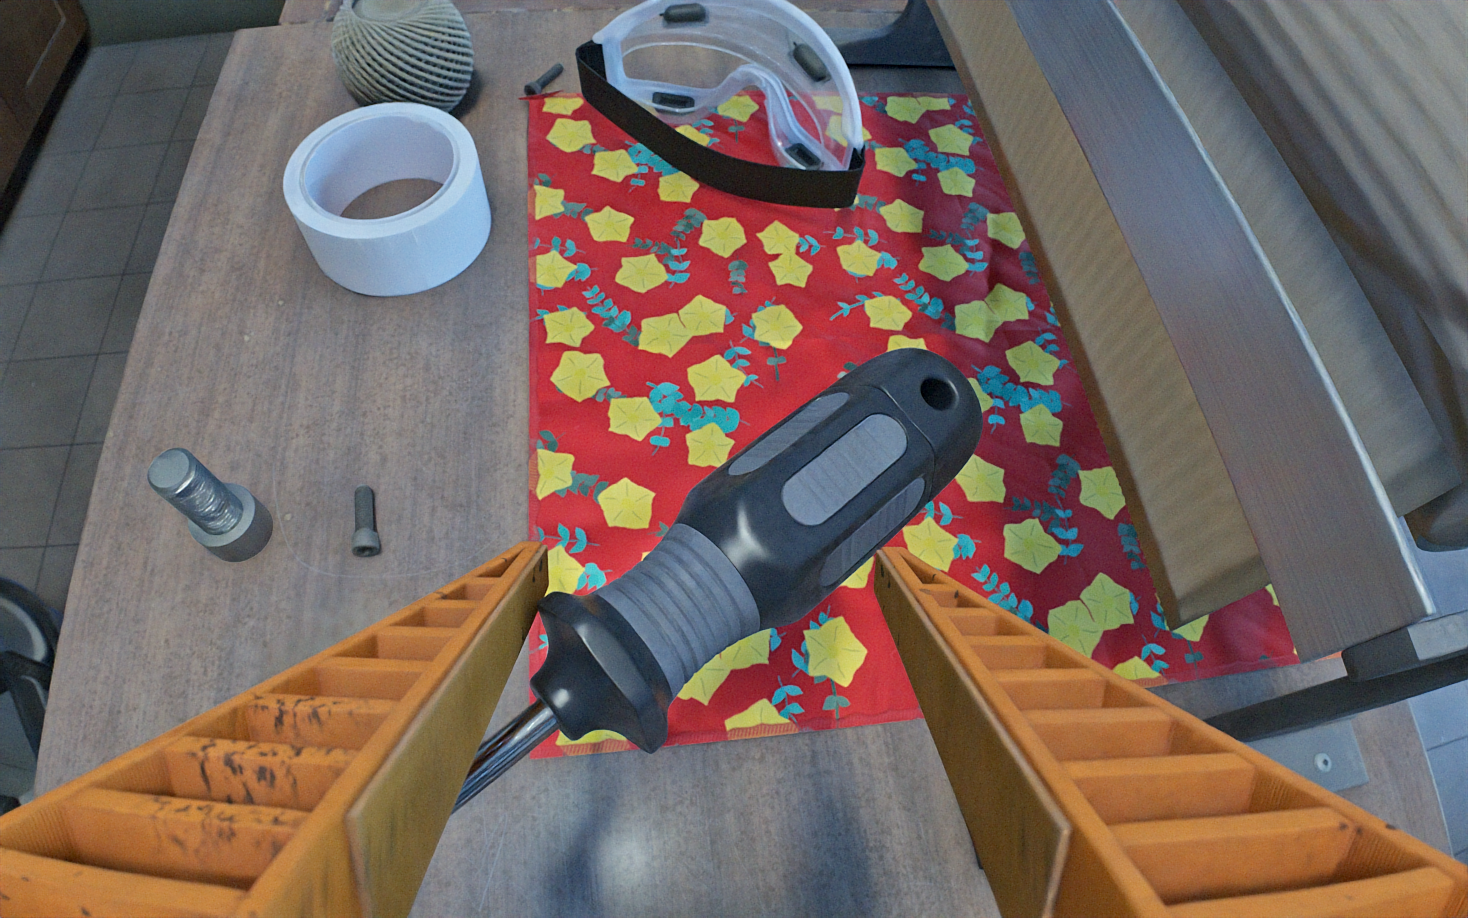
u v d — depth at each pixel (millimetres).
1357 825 60
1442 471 141
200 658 317
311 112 474
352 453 368
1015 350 424
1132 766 72
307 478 360
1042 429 402
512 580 123
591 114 487
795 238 451
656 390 395
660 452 379
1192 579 220
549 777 309
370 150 427
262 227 428
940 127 506
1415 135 137
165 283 406
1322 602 150
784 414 395
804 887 296
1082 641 350
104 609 323
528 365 398
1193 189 181
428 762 83
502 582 122
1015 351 424
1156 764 72
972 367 417
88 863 62
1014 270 452
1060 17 229
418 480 364
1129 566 369
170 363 383
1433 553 1436
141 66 1816
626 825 302
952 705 96
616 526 359
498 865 292
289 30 512
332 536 348
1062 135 272
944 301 437
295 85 485
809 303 429
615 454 376
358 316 404
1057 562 368
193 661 317
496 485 366
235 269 413
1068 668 97
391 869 72
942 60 529
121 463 355
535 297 417
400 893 74
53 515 1264
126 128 1709
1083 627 353
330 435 371
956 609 113
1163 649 351
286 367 387
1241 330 170
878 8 567
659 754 316
